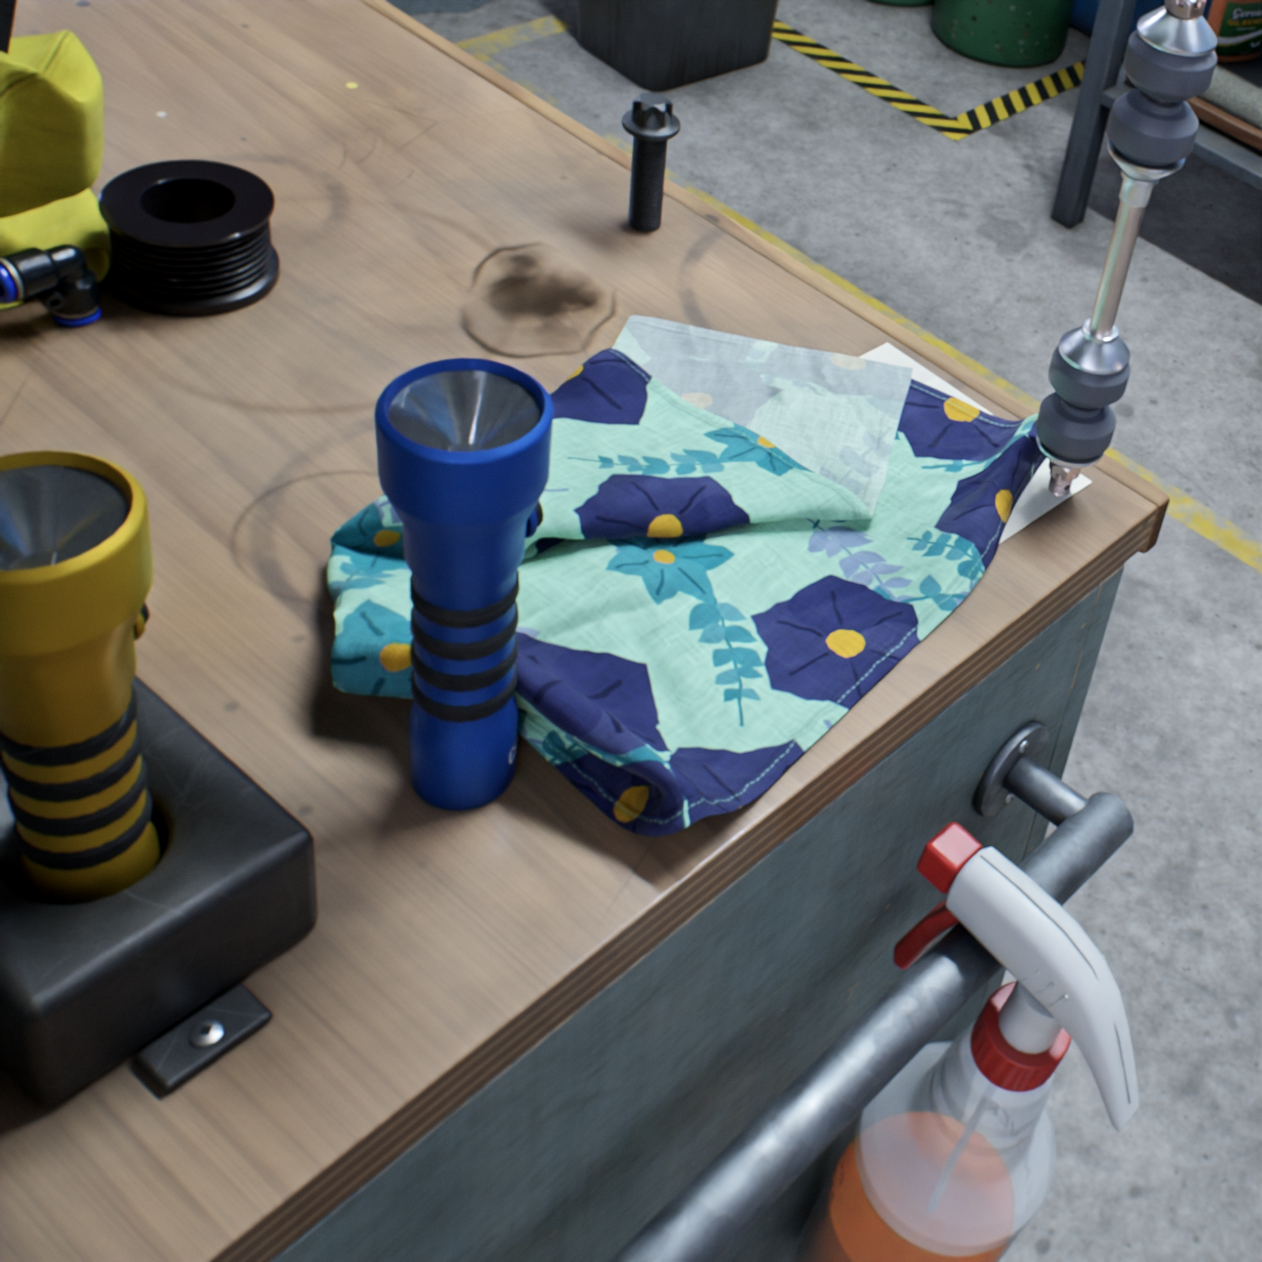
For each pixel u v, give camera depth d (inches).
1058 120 116.33
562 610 25.70
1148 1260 57.67
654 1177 27.68
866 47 118.80
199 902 19.83
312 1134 19.90
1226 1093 62.88
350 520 26.09
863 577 28.30
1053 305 99.29
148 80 35.27
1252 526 87.65
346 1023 20.95
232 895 20.09
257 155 34.05
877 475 30.09
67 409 27.81
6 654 17.15
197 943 20.01
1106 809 30.72
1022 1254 56.97
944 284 98.71
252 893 20.34
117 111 34.24
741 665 26.33
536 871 23.01
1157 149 26.30
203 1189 19.25
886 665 26.93
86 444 27.31
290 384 29.25
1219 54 106.10
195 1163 19.44
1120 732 75.14
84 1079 19.66
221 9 37.90
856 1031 26.54
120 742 18.99
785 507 28.27
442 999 21.41
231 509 26.85
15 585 16.66
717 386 31.15
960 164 109.32
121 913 19.52
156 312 29.90
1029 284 100.46
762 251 35.01
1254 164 97.49
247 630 25.13
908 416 31.70
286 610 25.54
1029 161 111.35
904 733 26.97
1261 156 98.39
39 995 18.68
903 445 31.08
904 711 26.54
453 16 110.69
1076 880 29.74
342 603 24.61
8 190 29.02
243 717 23.98
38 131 28.41
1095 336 28.80
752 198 101.55
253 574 25.94
